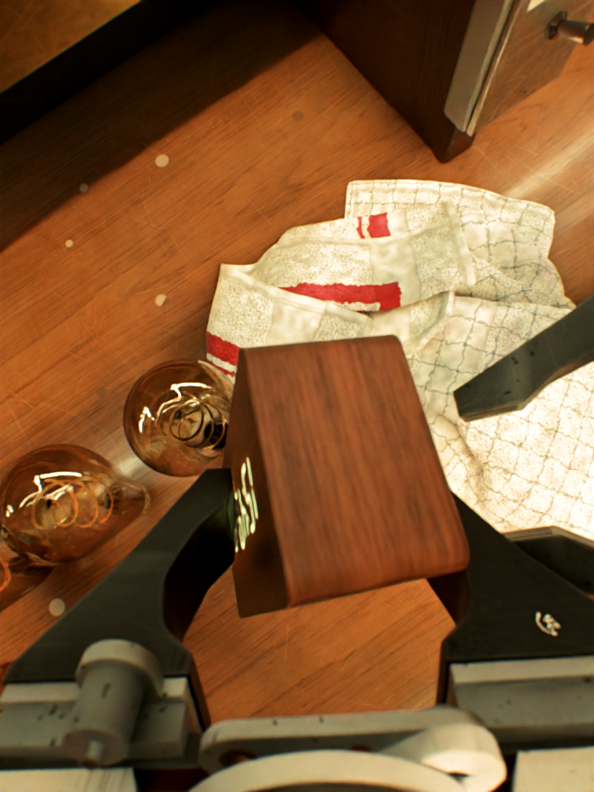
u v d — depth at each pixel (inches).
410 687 13.31
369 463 4.76
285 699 13.53
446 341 13.25
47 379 15.85
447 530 4.61
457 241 13.45
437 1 11.94
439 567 4.54
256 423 4.74
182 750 3.78
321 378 5.06
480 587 4.63
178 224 16.44
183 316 15.83
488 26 9.92
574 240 15.15
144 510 14.23
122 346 15.83
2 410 15.79
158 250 16.33
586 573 5.52
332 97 16.81
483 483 12.74
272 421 4.77
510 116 16.10
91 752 3.36
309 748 3.24
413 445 4.92
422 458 4.88
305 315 13.38
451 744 2.99
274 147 16.65
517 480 12.31
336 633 13.72
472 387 6.27
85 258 16.52
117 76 17.75
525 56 10.82
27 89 16.55
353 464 4.72
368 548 4.41
